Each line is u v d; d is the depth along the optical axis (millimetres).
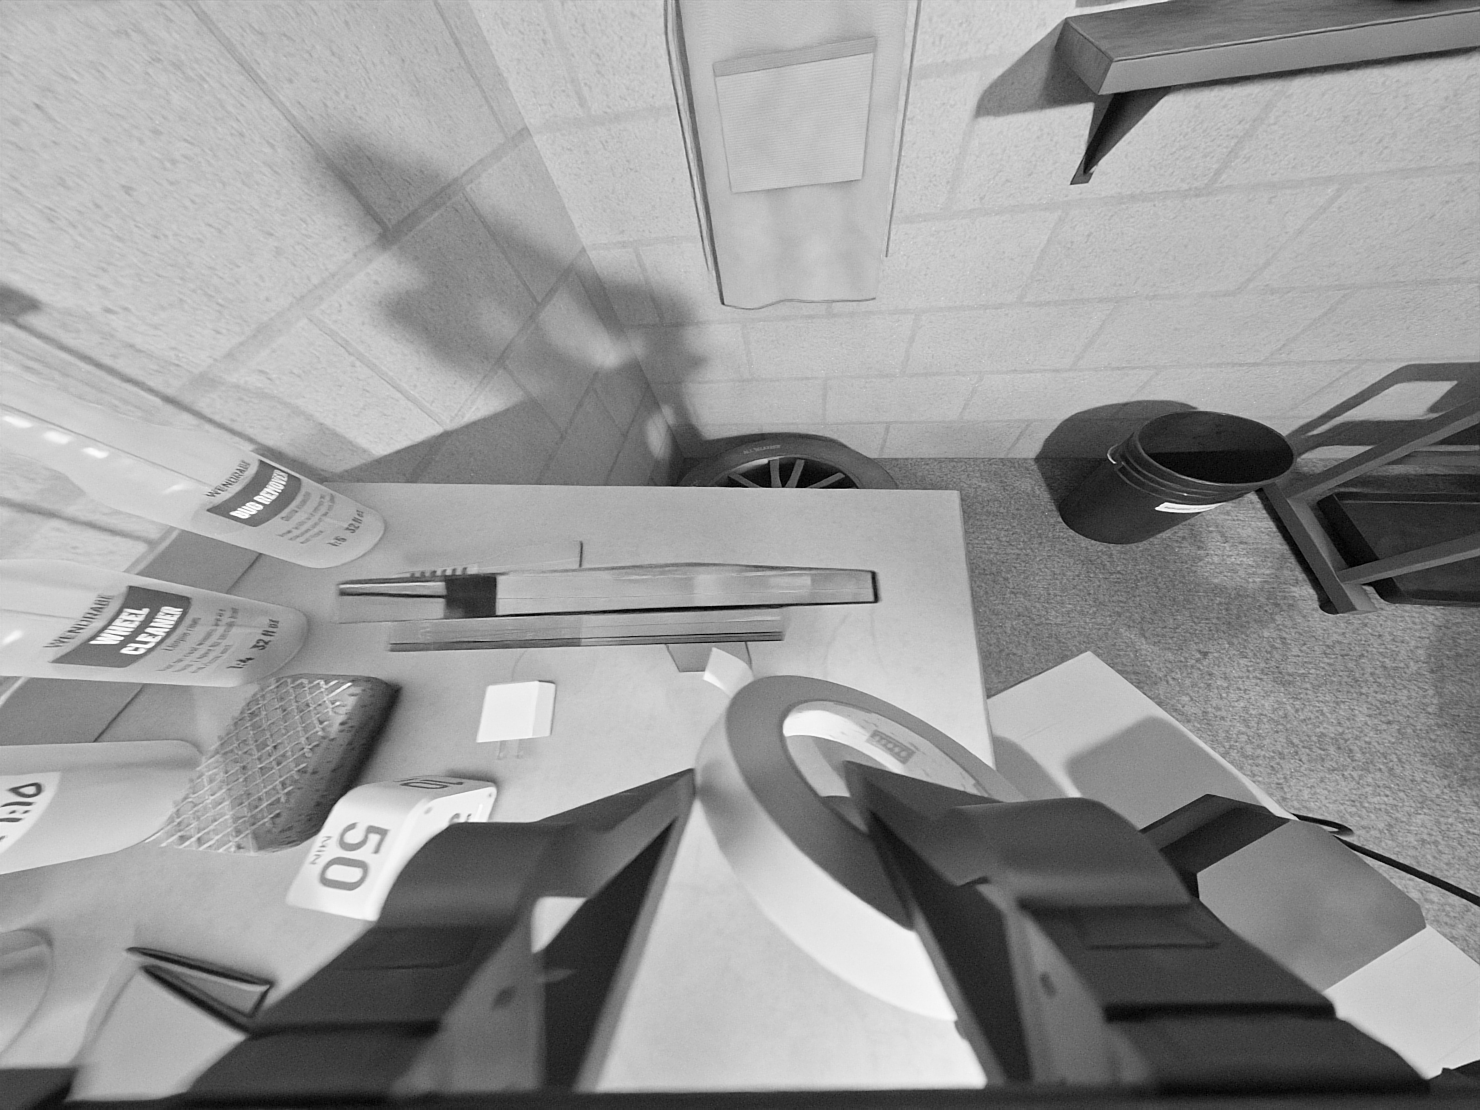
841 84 600
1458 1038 275
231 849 234
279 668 335
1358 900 278
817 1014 197
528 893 53
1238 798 354
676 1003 205
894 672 275
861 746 179
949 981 67
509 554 358
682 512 369
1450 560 866
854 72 588
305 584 379
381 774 281
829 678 278
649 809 90
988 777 157
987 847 54
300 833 245
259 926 243
